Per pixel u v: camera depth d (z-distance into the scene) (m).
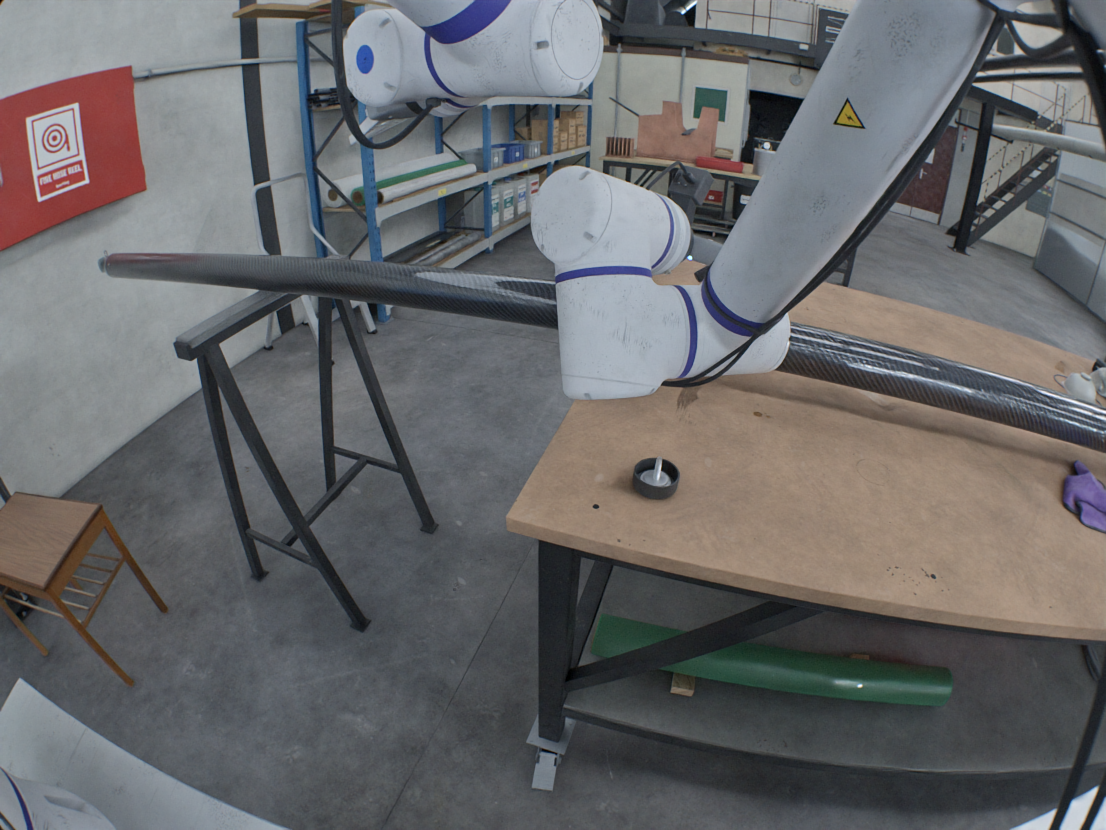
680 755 1.157
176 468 2.016
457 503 1.946
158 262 1.225
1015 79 3.921
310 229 3.182
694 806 1.035
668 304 0.502
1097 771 0.770
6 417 1.443
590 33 0.358
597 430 0.777
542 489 0.667
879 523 0.610
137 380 2.160
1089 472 0.620
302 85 2.542
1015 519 0.598
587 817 1.022
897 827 0.891
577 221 0.472
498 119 5.326
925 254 6.149
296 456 2.137
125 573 1.495
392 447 1.646
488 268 4.239
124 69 1.412
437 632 1.471
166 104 1.851
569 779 1.108
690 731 0.877
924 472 0.698
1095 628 0.410
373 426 2.343
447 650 1.421
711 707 0.919
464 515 1.895
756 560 0.567
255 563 1.527
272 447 2.182
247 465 2.068
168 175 2.026
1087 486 0.601
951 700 0.851
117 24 1.376
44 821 0.157
